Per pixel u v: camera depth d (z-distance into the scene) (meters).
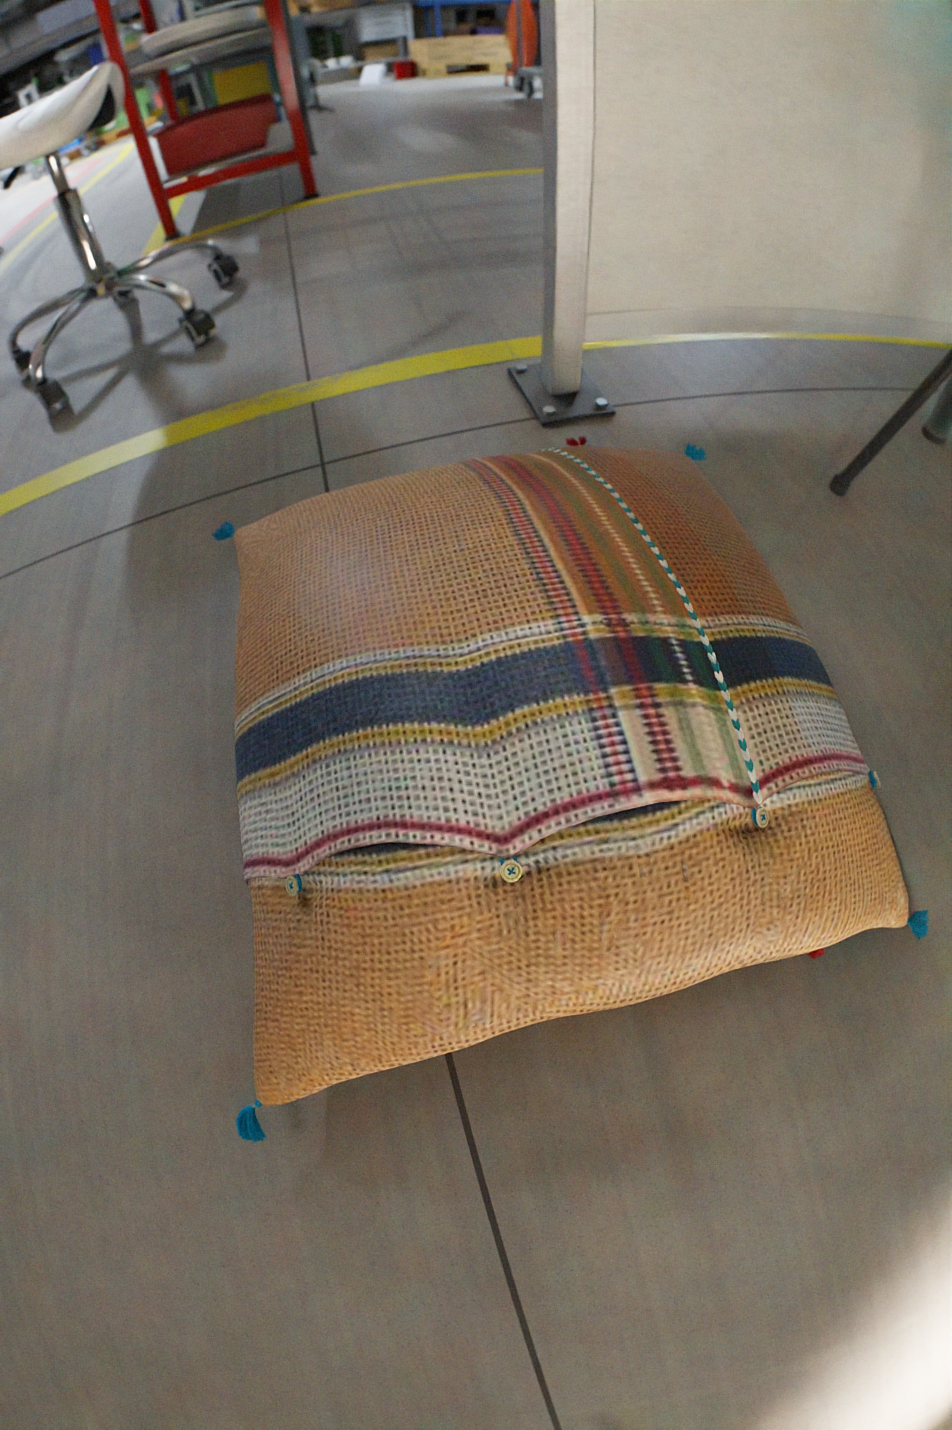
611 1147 0.359
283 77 0.962
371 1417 0.264
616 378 0.740
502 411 0.713
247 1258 0.330
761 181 0.468
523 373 0.741
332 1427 0.258
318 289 0.949
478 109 2.062
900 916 0.364
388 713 0.366
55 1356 0.266
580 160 0.444
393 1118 0.379
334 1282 0.322
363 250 1.035
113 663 0.576
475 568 0.404
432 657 0.378
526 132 1.663
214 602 0.600
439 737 0.356
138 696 0.554
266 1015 0.348
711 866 0.331
